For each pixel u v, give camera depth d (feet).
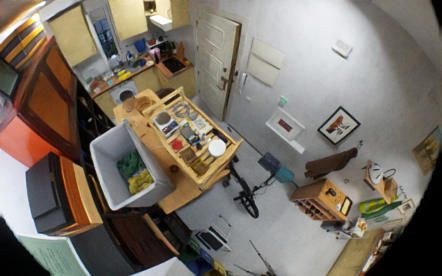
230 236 4.583
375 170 1.846
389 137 1.521
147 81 9.591
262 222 4.985
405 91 0.974
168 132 2.673
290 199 5.566
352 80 2.415
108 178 2.321
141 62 9.016
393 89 1.335
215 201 6.010
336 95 2.986
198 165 2.349
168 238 2.690
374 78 1.815
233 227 4.945
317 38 2.845
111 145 3.041
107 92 7.658
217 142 2.487
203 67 8.197
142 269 0.855
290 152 5.596
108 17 6.711
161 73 9.000
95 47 6.403
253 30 4.429
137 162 3.263
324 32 2.605
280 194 5.993
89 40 5.794
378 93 1.787
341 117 2.982
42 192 0.597
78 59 5.803
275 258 3.210
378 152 1.886
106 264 0.578
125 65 9.078
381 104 1.745
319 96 3.500
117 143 3.174
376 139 1.971
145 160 2.512
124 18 6.622
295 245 3.520
